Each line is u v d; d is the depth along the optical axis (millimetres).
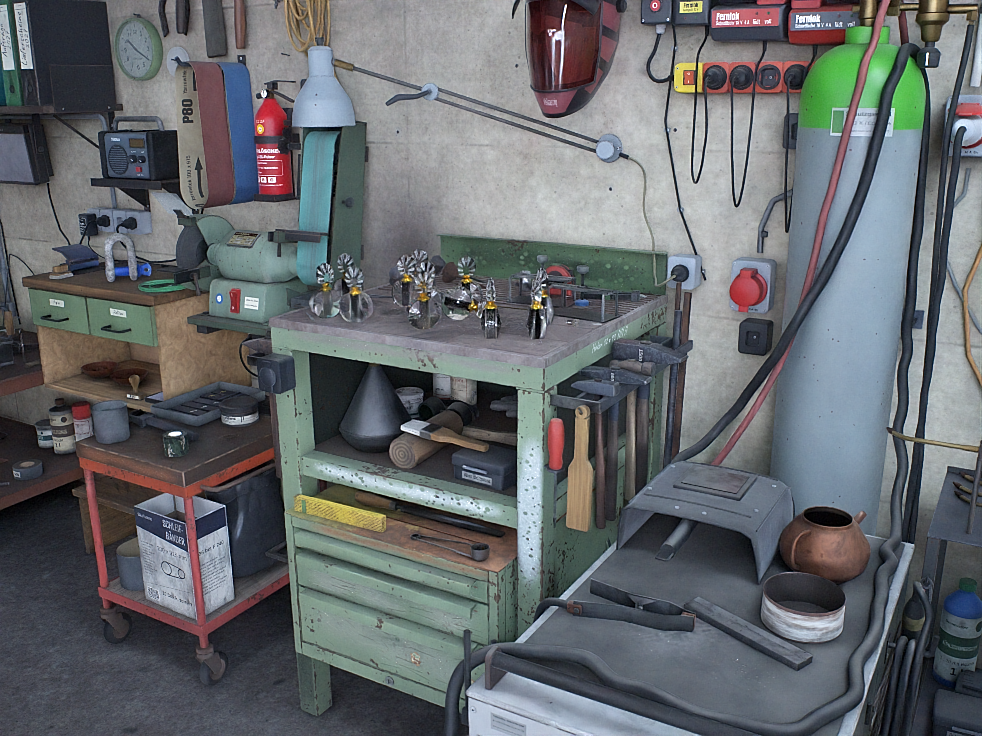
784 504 1676
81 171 3245
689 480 1684
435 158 2500
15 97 2876
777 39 1936
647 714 1158
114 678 2450
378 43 2500
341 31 2551
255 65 2733
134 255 2861
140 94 3004
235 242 2567
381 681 2052
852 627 1409
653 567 1597
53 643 2606
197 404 2673
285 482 2143
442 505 1930
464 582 1833
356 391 2130
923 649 1458
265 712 2316
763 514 1584
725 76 2020
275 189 2685
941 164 1723
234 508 2552
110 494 3039
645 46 2139
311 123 2176
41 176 3148
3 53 2854
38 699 2360
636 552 1650
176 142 2892
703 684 1278
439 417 2143
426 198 2546
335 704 2347
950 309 1949
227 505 2540
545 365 1718
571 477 1735
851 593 1505
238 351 2997
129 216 3101
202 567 2370
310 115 2172
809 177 1779
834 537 1509
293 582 2118
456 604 1853
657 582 1548
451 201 2508
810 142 1764
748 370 2207
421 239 2587
